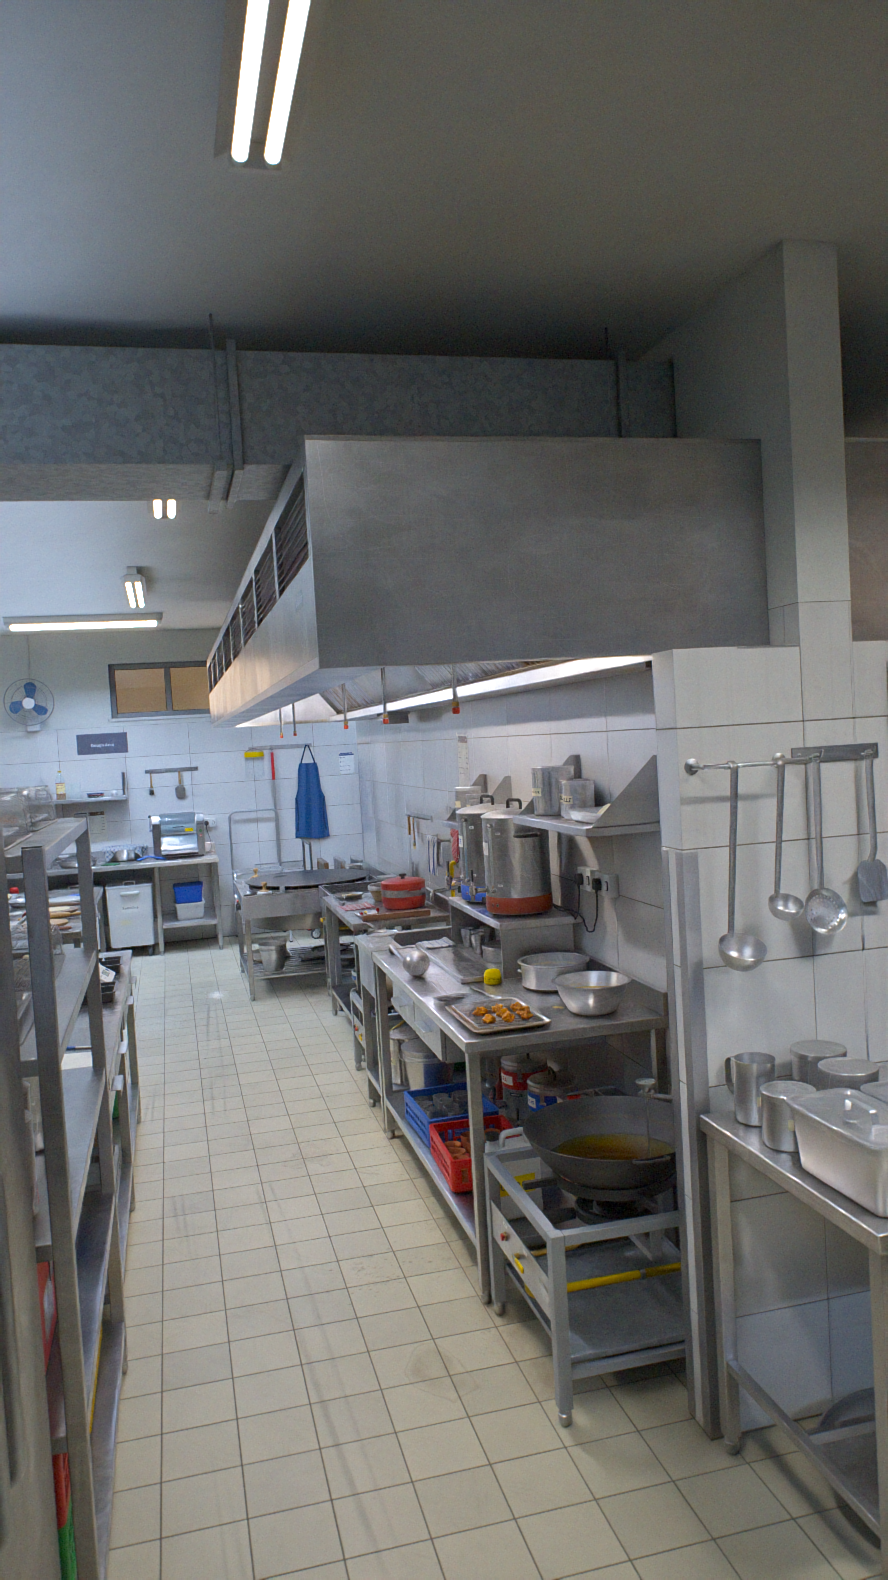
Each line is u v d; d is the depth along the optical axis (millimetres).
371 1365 3183
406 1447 2805
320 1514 2579
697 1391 2815
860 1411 2668
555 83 1993
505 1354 3198
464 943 4956
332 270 2725
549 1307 2886
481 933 4826
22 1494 1642
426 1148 4309
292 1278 3731
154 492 3274
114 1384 2885
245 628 4893
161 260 2614
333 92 1981
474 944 4785
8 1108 1761
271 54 1784
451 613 2670
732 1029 2734
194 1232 4133
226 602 8729
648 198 2449
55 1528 1945
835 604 2766
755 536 2860
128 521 5500
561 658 2757
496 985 4165
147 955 9900
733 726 2708
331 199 2369
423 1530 2507
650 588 2794
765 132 2202
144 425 2946
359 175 2276
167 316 2951
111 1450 2611
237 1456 2808
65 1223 2035
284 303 2910
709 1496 2562
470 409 3162
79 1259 2766
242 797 10640
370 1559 2428
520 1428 2854
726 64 1966
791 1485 2583
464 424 3159
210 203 2356
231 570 7187
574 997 3615
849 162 2342
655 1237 2930
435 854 6416
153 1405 3050
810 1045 2701
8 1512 1243
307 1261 3847
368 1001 5399
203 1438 2891
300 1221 4174
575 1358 2881
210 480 3169
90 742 10281
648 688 3619
